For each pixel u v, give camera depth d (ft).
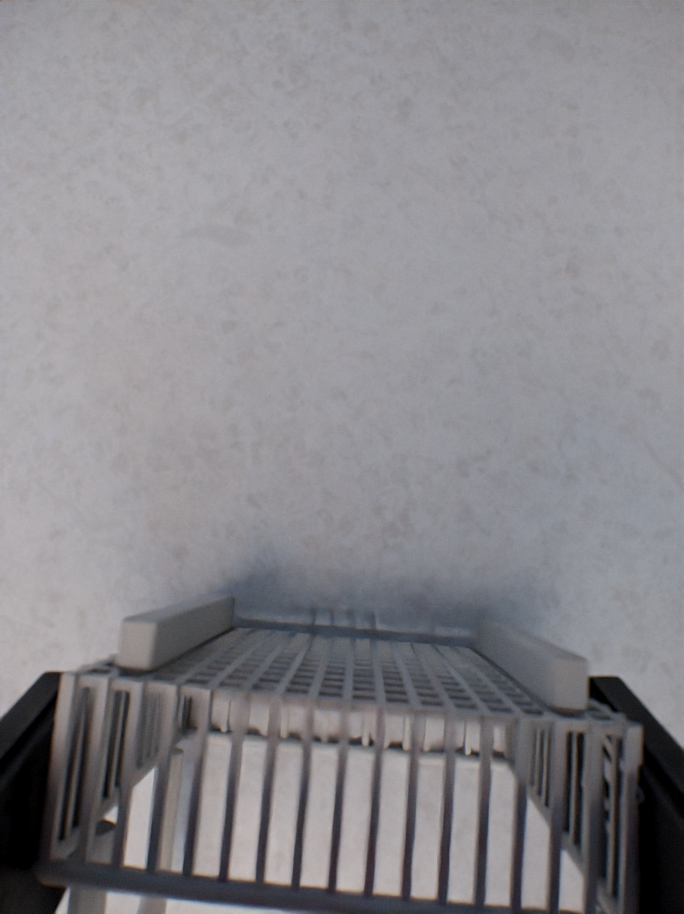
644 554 0.466
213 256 0.516
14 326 0.511
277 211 0.522
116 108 0.543
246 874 0.437
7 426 0.497
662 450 0.479
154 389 0.498
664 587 0.462
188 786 0.448
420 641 0.460
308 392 0.494
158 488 0.485
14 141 0.540
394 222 0.517
